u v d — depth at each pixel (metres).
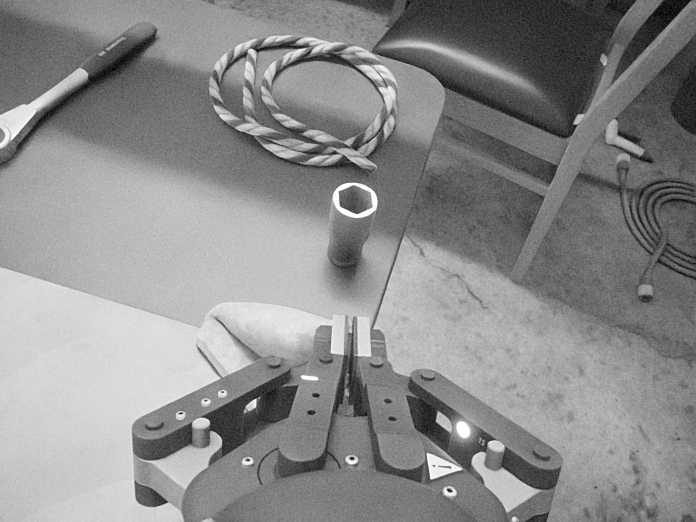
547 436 1.134
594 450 1.132
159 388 0.322
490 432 0.170
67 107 0.458
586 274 1.379
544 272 1.365
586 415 1.171
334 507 0.103
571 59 1.055
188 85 0.491
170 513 0.288
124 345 0.332
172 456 0.158
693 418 1.201
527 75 1.008
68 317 0.335
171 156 0.444
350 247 0.383
